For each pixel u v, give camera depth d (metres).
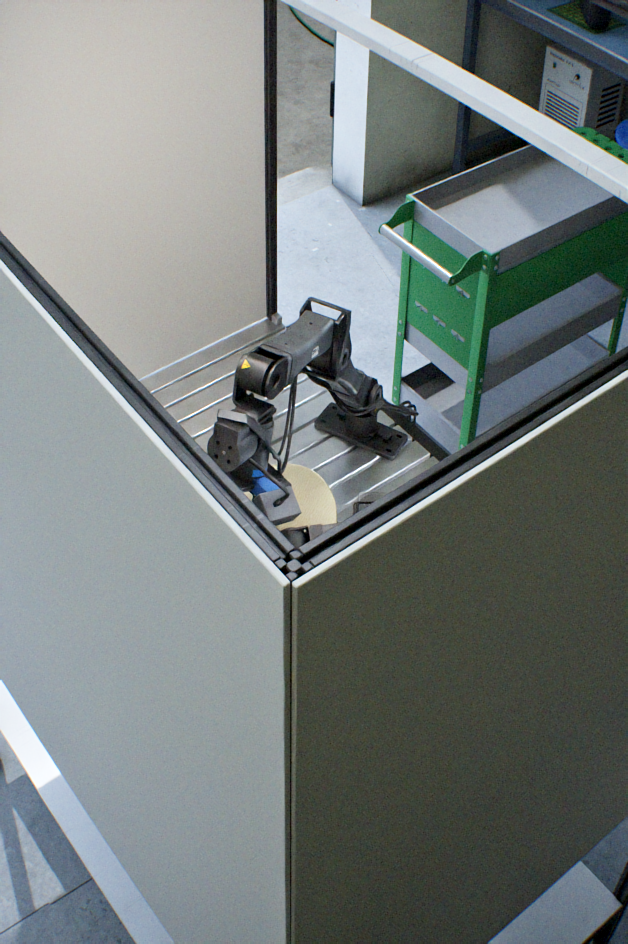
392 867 1.136
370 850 1.068
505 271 3.012
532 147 3.353
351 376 2.085
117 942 2.435
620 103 4.508
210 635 0.885
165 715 1.092
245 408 1.774
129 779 1.354
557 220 3.154
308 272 4.214
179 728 1.070
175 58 2.050
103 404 0.879
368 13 4.013
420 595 0.845
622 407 0.904
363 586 0.782
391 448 2.290
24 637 1.548
